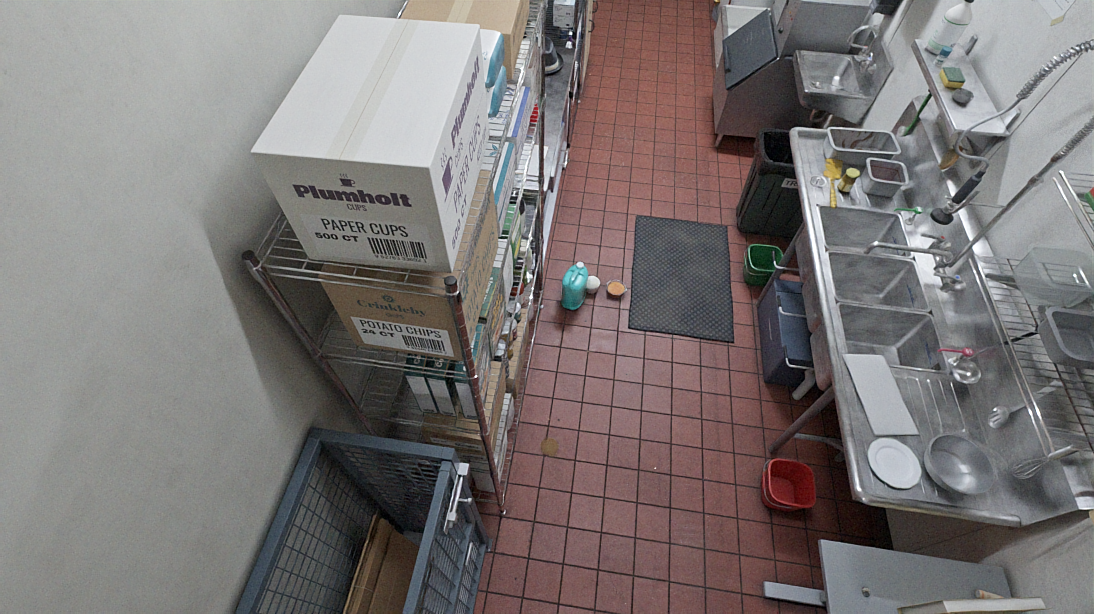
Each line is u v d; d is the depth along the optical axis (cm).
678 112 431.0
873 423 186.8
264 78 110.2
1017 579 170.5
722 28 456.3
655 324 314.1
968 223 208.7
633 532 249.2
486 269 147.8
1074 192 131.6
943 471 177.9
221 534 115.1
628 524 251.2
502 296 179.1
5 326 66.8
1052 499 156.7
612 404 285.8
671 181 384.9
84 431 79.5
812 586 237.2
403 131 90.9
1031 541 167.3
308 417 146.7
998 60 208.5
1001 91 204.8
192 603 108.6
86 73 73.0
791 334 277.7
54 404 74.4
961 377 194.2
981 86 213.2
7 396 68.1
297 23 119.0
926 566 175.1
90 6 72.3
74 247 74.4
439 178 92.4
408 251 104.5
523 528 249.7
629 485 261.5
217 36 95.9
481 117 121.8
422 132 90.9
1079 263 162.9
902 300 234.3
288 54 117.2
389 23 110.8
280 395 131.3
